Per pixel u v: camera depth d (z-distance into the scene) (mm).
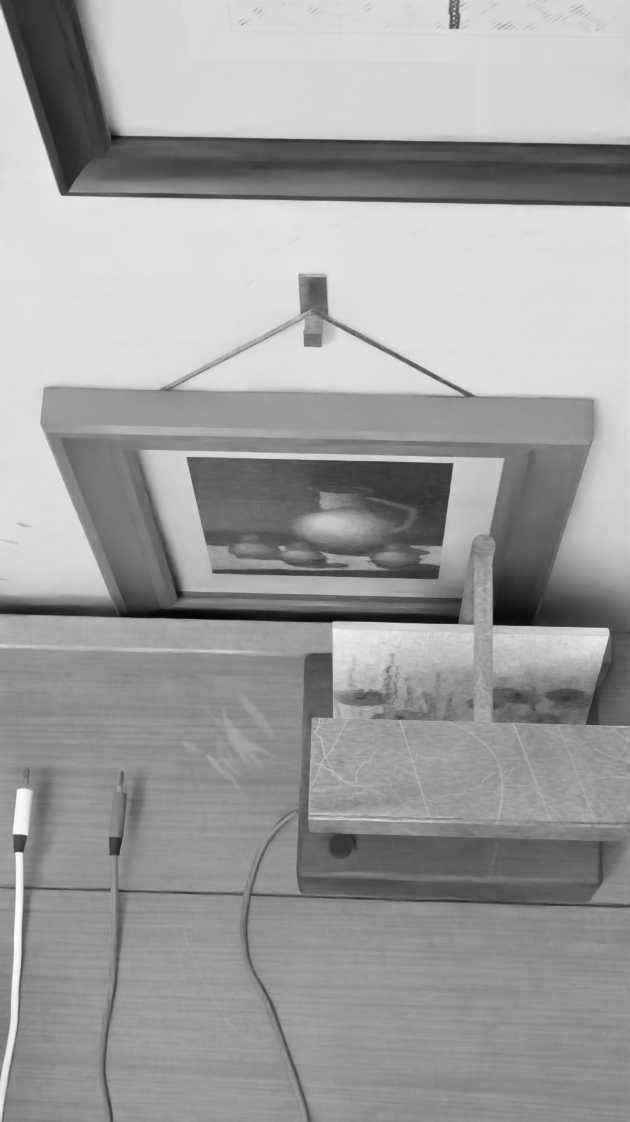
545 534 880
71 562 1002
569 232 655
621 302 702
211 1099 923
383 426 774
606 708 1002
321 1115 918
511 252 669
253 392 781
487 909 959
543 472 818
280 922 958
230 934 956
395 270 685
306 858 916
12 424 830
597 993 940
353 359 756
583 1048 929
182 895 965
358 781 661
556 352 744
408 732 668
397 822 656
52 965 951
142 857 973
